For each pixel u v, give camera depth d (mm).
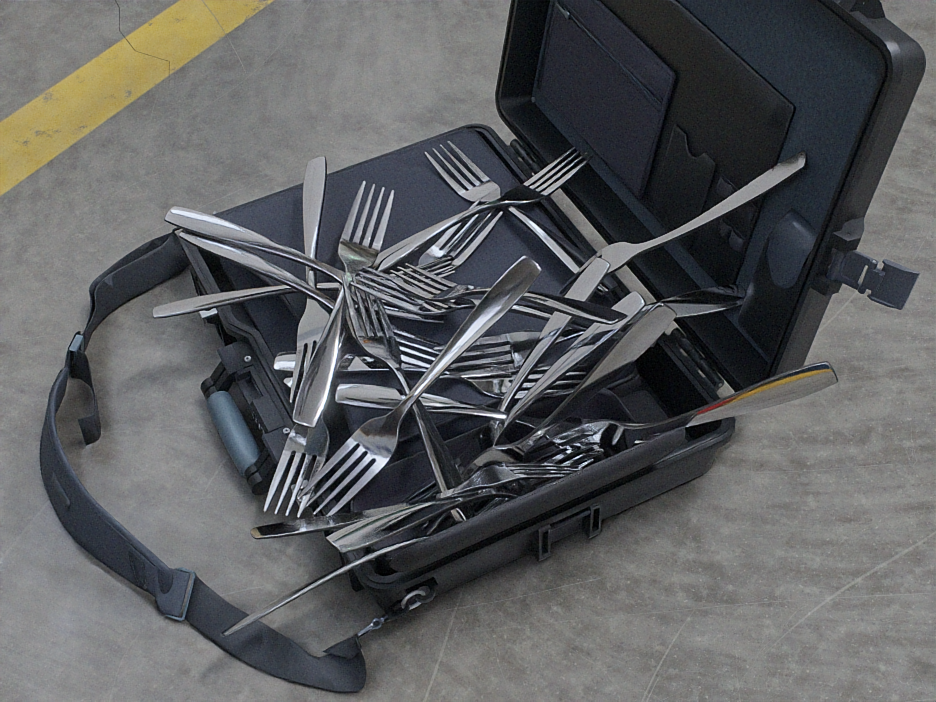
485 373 854
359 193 927
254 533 738
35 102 1176
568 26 962
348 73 1180
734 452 884
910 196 1038
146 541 861
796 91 775
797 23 761
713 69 832
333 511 807
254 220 972
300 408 821
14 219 1075
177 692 789
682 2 850
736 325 874
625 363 764
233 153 1115
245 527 865
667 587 819
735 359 857
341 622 814
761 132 805
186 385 948
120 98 1173
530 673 785
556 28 977
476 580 829
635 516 855
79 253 1044
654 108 891
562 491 742
